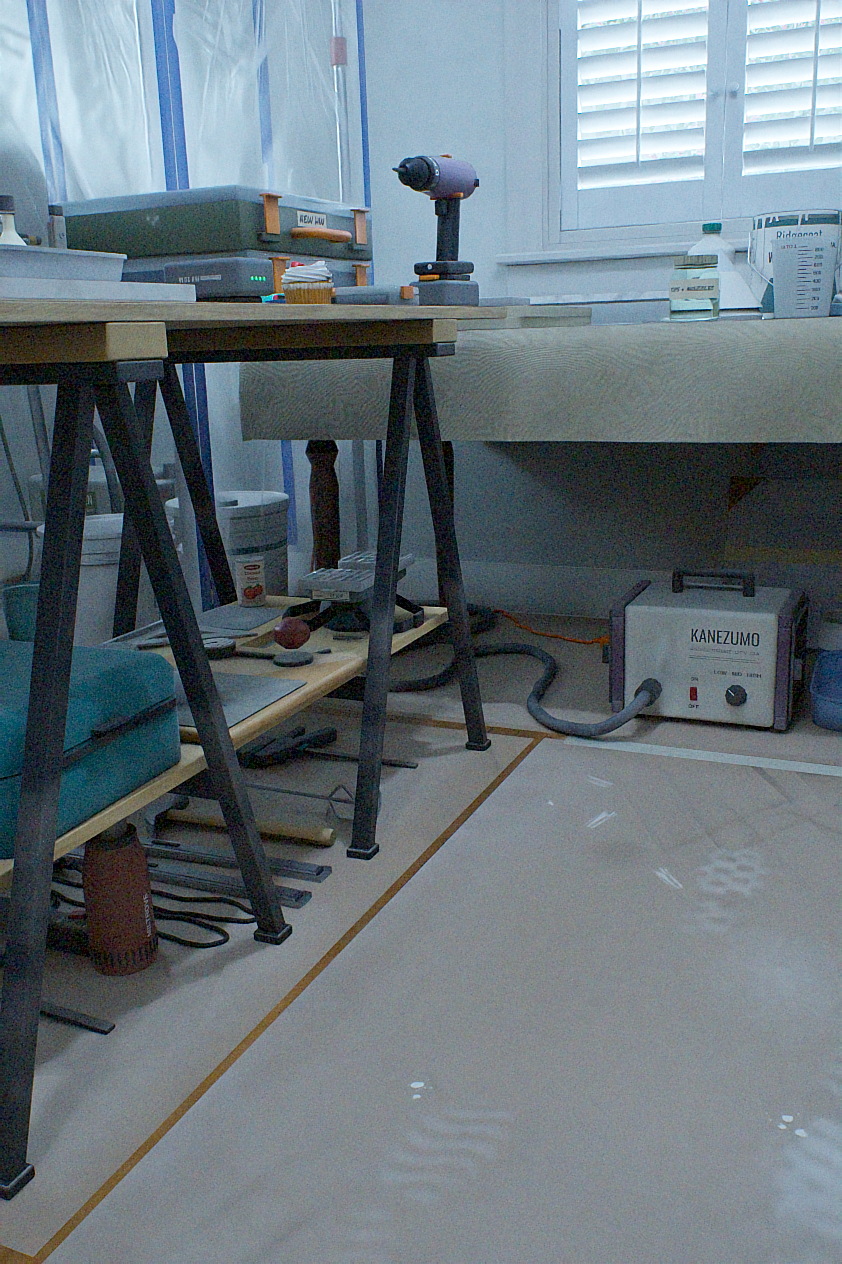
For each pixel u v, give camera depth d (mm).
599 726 2138
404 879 1638
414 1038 1266
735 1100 1146
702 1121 1118
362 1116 1143
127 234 1720
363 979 1385
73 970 1428
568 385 2023
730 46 2619
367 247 1986
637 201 2785
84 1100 1182
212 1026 1301
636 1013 1297
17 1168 1058
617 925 1489
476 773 2018
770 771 1980
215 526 2112
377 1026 1290
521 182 2869
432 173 1767
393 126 2981
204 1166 1081
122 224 1720
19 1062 1052
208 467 2324
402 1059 1230
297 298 1430
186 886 1636
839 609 2565
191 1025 1305
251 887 1440
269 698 1505
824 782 1925
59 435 1070
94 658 1296
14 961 1059
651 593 2297
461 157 2928
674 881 1601
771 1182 1036
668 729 2203
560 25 2753
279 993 1362
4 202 1606
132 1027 1305
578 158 2823
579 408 2030
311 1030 1287
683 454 2883
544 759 2072
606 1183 1042
